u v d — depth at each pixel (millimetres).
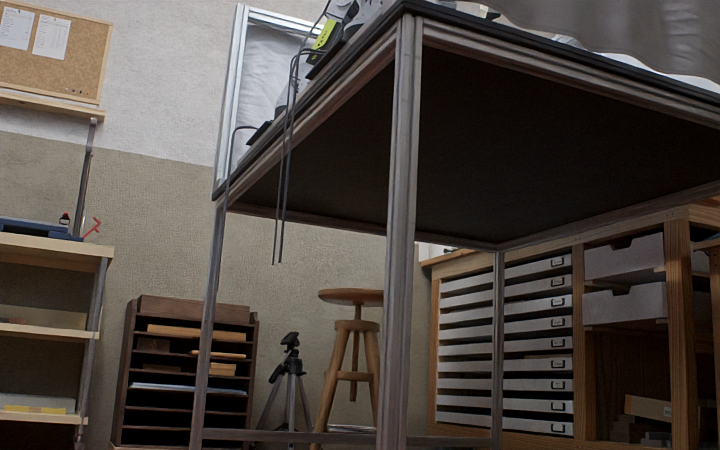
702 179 1716
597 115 1377
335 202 2134
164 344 2708
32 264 2774
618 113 1361
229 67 2282
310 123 1431
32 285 2774
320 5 3585
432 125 1484
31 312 2732
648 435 2085
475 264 3066
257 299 3133
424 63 1209
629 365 2480
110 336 2853
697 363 2615
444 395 3141
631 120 1390
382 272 3407
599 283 2374
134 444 2586
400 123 1002
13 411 2317
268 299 3153
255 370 3062
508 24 4066
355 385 2543
